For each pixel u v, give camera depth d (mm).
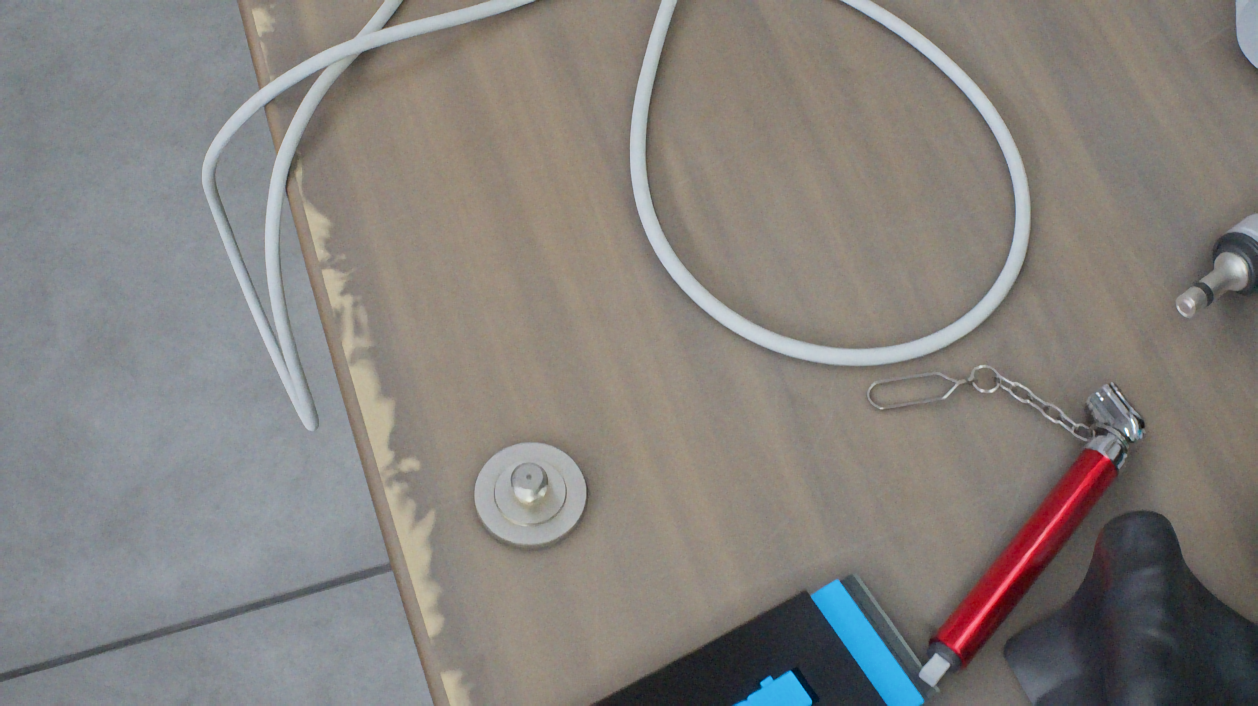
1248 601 407
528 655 398
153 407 1430
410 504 417
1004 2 504
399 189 464
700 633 402
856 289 451
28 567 1352
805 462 425
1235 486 423
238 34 1640
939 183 469
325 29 493
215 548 1367
